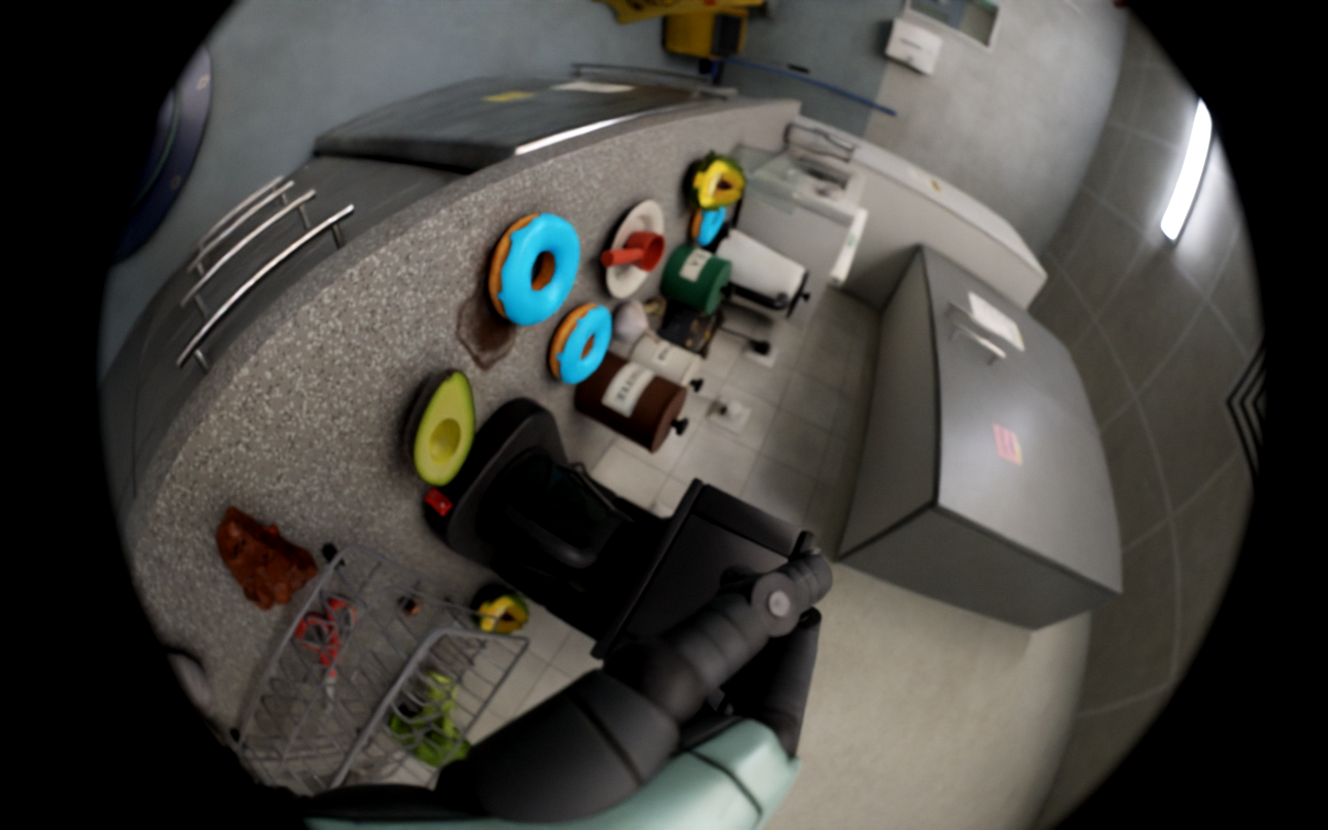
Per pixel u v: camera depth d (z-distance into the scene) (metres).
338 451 0.183
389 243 0.171
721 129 0.537
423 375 0.246
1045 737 0.290
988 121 1.411
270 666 0.086
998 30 0.909
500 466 0.337
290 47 0.213
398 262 0.184
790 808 0.336
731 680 0.114
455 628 0.189
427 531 0.311
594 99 0.474
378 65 0.487
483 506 0.332
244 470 0.104
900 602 0.641
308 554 0.157
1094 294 1.107
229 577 0.081
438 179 0.320
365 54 0.427
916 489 0.527
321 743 0.121
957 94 1.416
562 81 0.639
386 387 0.213
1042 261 1.708
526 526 0.284
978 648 0.548
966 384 0.622
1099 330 1.040
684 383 0.652
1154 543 0.381
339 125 0.503
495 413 0.362
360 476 0.209
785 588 0.082
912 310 0.940
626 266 0.481
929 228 1.018
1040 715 0.357
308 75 0.321
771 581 0.082
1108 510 0.454
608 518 0.355
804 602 0.084
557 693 0.052
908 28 1.210
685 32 1.339
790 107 0.857
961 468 0.487
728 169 0.519
